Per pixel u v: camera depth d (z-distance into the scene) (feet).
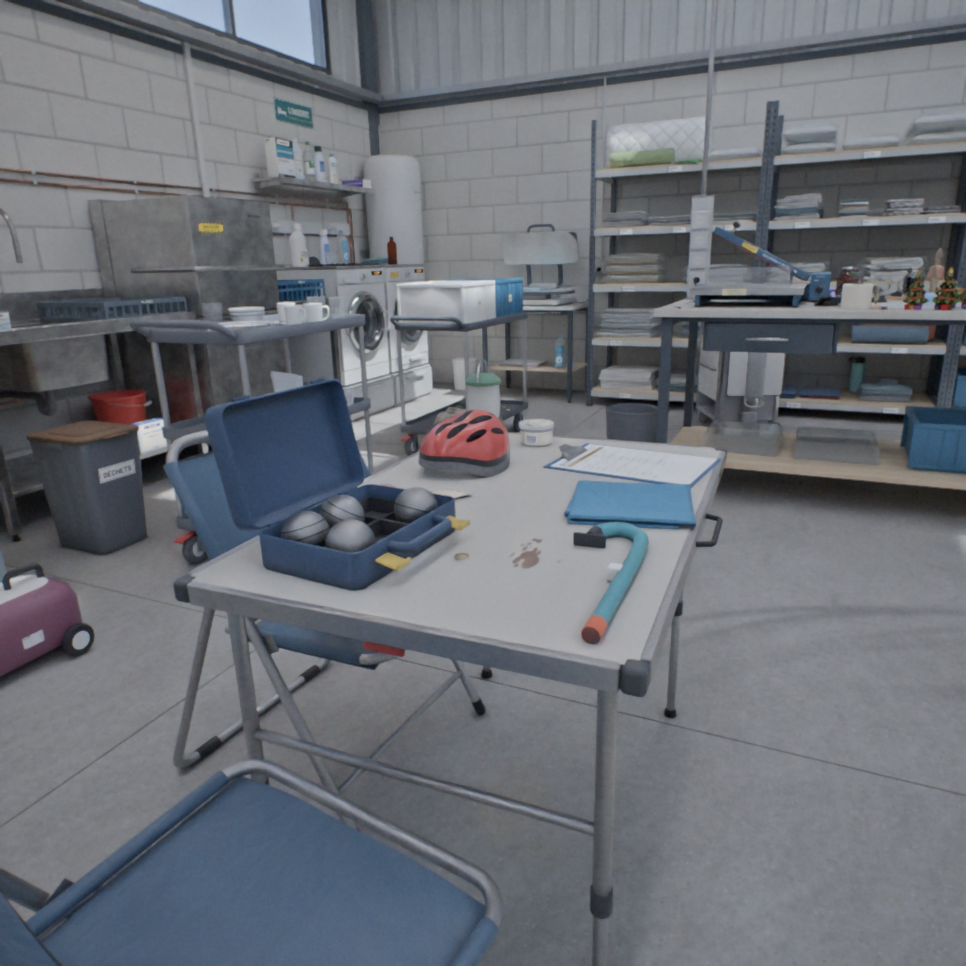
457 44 19.615
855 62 15.835
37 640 6.798
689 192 17.975
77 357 11.003
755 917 4.152
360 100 20.303
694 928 4.094
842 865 4.488
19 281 12.055
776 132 15.095
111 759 5.629
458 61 19.731
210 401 13.017
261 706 6.126
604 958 3.189
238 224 13.093
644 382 18.127
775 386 14.570
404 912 2.618
